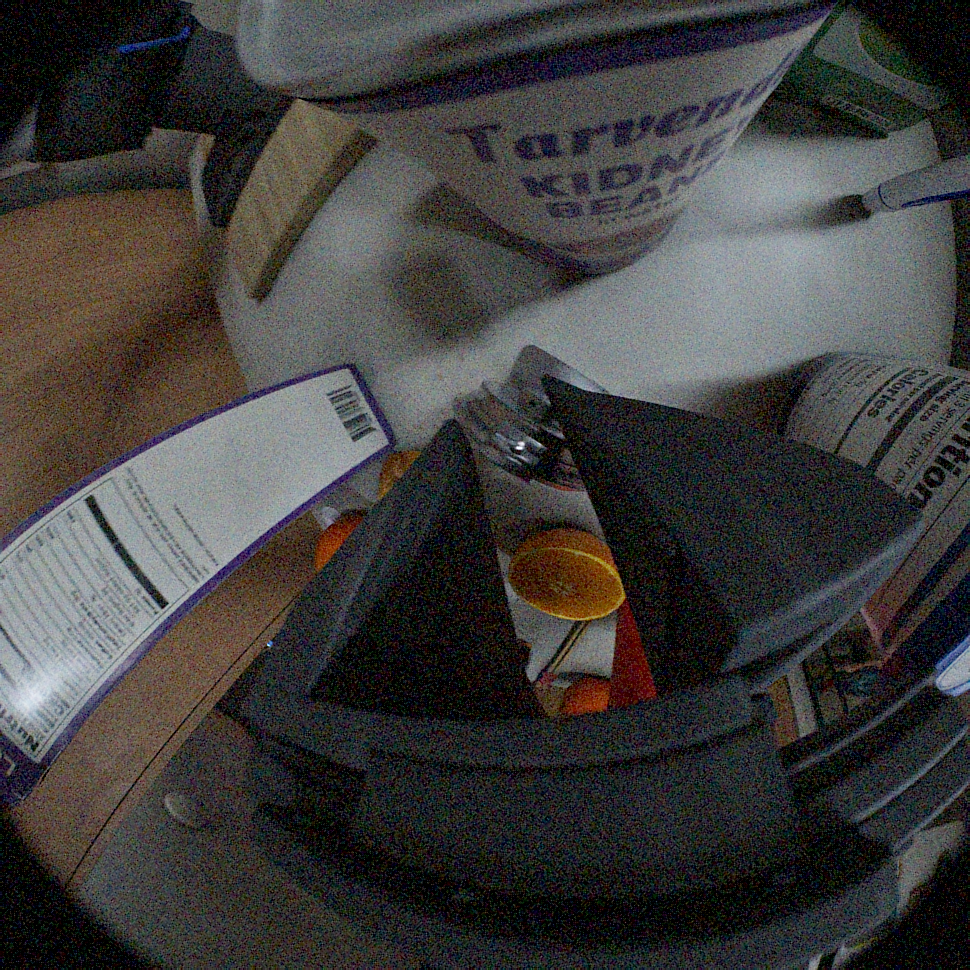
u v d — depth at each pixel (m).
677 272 0.075
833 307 0.051
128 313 0.109
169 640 0.148
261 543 0.092
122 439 0.126
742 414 0.092
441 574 0.051
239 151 0.061
